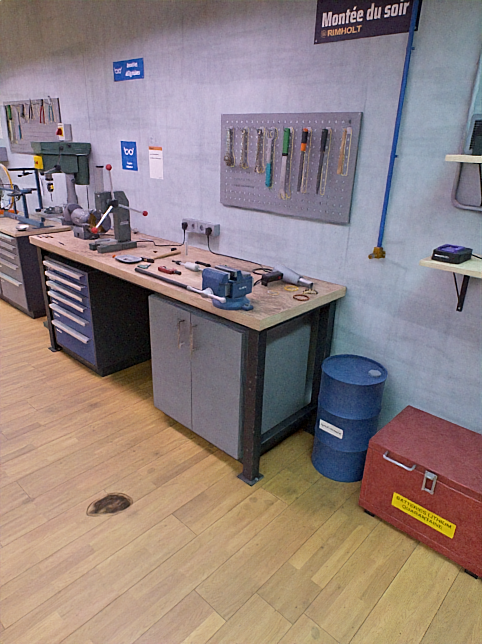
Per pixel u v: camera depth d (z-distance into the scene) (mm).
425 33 1785
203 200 2900
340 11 1986
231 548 1894
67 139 3754
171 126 2922
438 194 1911
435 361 2117
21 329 3923
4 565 1789
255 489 2216
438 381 2133
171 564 1815
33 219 4156
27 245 3899
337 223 2279
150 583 1735
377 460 1958
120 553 1856
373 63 1952
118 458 2399
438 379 2130
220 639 1549
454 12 1701
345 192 2185
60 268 3028
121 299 3104
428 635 1582
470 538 1751
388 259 2143
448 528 1806
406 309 2147
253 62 2367
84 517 2024
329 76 2103
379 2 1868
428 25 1771
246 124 2484
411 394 2248
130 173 3358
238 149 2569
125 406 2859
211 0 2446
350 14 1960
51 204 4359
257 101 2415
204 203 2901
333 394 2141
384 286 2194
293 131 2292
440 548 1857
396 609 1667
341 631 1586
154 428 2653
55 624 1580
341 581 1766
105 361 3155
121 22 2986
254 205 2598
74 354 3323
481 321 1928
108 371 3211
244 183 2606
